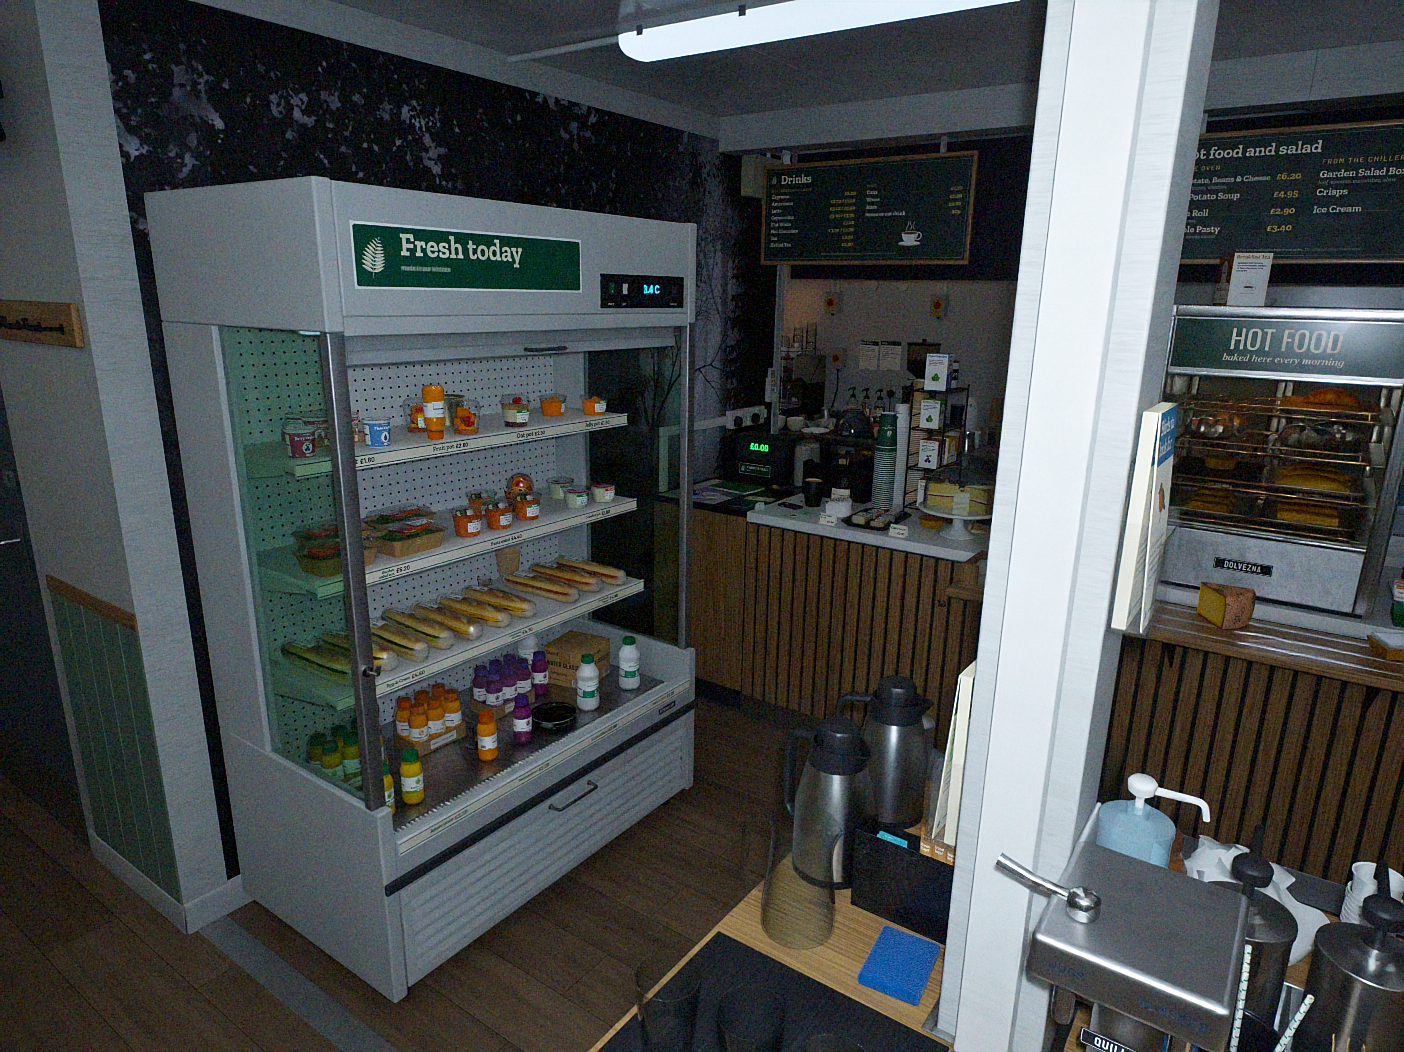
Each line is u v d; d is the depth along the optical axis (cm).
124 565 217.5
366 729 196.8
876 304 590.8
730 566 367.1
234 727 234.3
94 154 196.8
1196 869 125.9
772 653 361.1
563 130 308.0
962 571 281.3
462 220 194.8
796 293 623.3
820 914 125.4
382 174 254.7
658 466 385.1
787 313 630.6
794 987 111.6
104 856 271.7
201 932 245.8
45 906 255.0
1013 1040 100.1
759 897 128.7
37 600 260.1
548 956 239.7
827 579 338.7
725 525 364.2
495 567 298.4
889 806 144.0
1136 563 83.9
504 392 288.7
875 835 130.7
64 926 247.3
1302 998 101.1
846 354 609.6
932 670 321.1
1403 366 229.5
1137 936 74.1
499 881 239.6
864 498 372.1
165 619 226.2
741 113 370.1
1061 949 73.2
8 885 263.6
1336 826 257.7
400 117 256.3
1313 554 249.4
